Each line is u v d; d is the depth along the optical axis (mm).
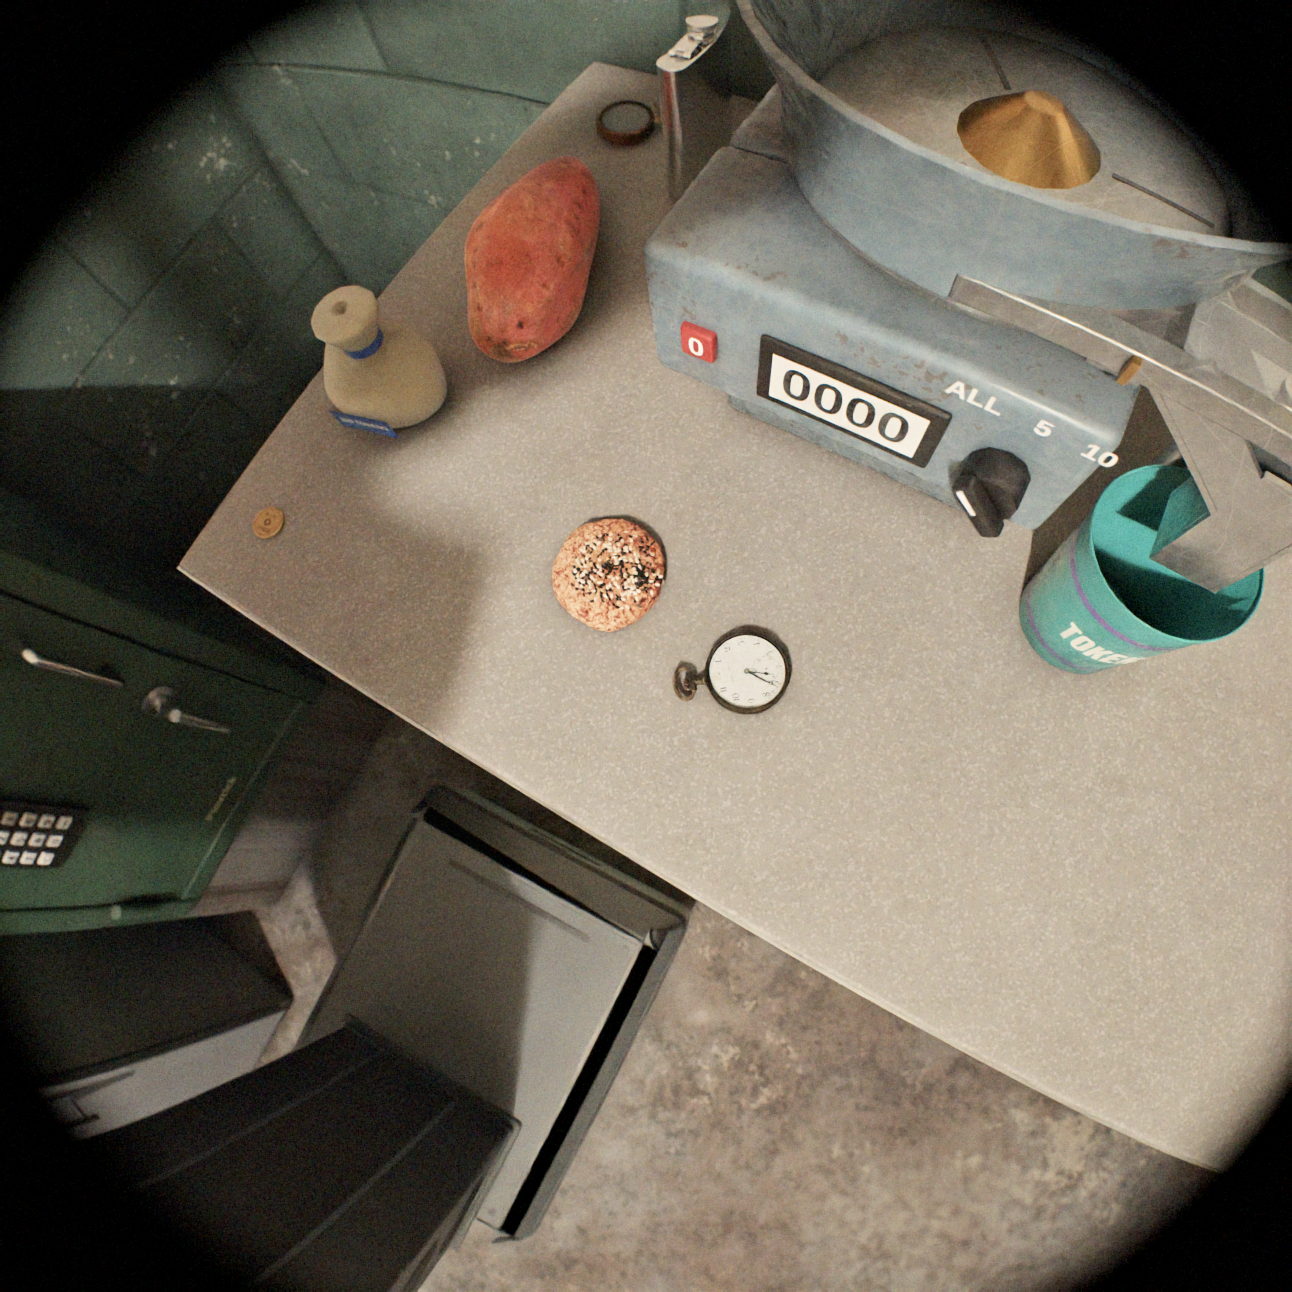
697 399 442
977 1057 332
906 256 204
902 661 387
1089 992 333
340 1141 671
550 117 529
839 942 352
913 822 364
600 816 380
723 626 401
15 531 611
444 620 418
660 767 384
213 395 1093
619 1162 1093
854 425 267
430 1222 617
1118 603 279
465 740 398
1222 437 199
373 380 400
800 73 165
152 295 903
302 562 438
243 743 955
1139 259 159
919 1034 1105
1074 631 328
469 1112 862
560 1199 1084
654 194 493
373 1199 609
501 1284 1050
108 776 748
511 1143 869
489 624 415
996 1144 1044
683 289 250
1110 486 295
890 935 350
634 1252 1051
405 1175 672
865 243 212
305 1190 571
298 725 1054
